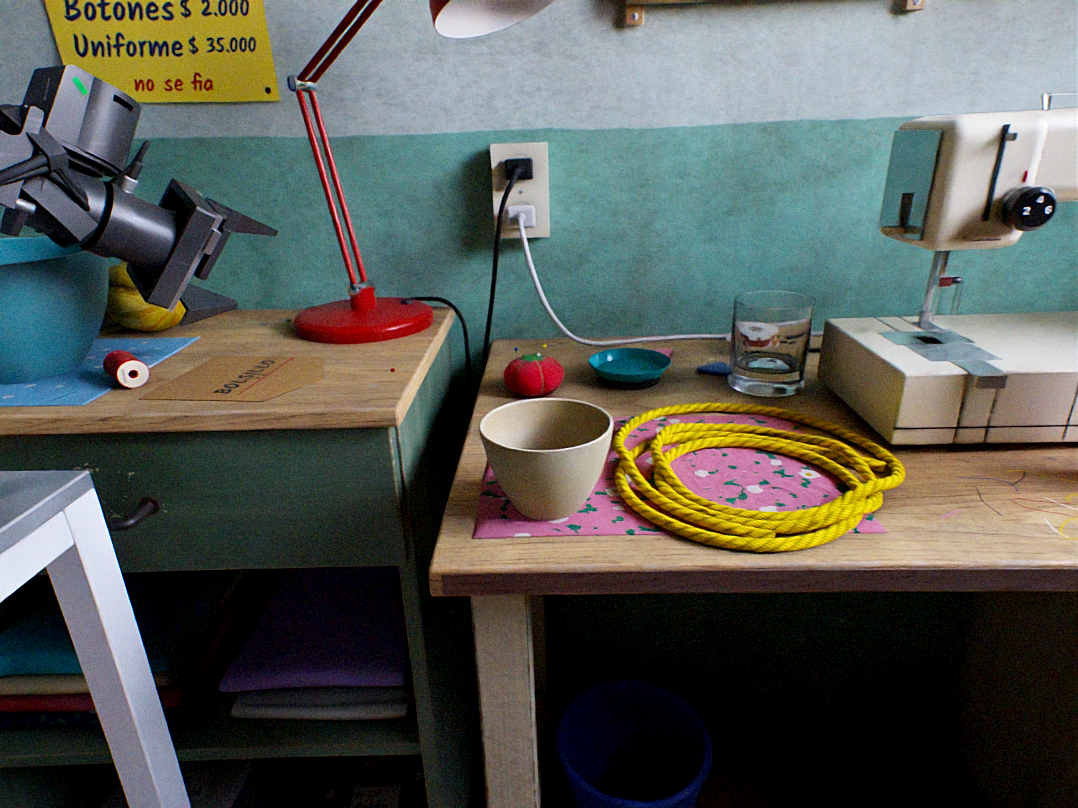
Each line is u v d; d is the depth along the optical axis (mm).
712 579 462
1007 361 594
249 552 680
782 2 814
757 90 848
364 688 836
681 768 1078
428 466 789
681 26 823
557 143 872
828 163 879
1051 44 829
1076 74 841
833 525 482
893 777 1163
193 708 868
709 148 873
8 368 663
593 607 1151
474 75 843
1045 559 458
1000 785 1084
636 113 858
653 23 821
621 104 854
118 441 634
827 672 1196
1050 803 978
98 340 824
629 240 916
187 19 824
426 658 758
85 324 690
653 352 815
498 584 466
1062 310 952
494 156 848
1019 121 542
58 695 837
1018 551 466
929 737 1235
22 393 659
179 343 805
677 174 884
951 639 1164
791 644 1175
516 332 968
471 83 847
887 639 1166
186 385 668
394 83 848
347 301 905
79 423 611
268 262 935
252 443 634
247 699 835
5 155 500
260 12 820
